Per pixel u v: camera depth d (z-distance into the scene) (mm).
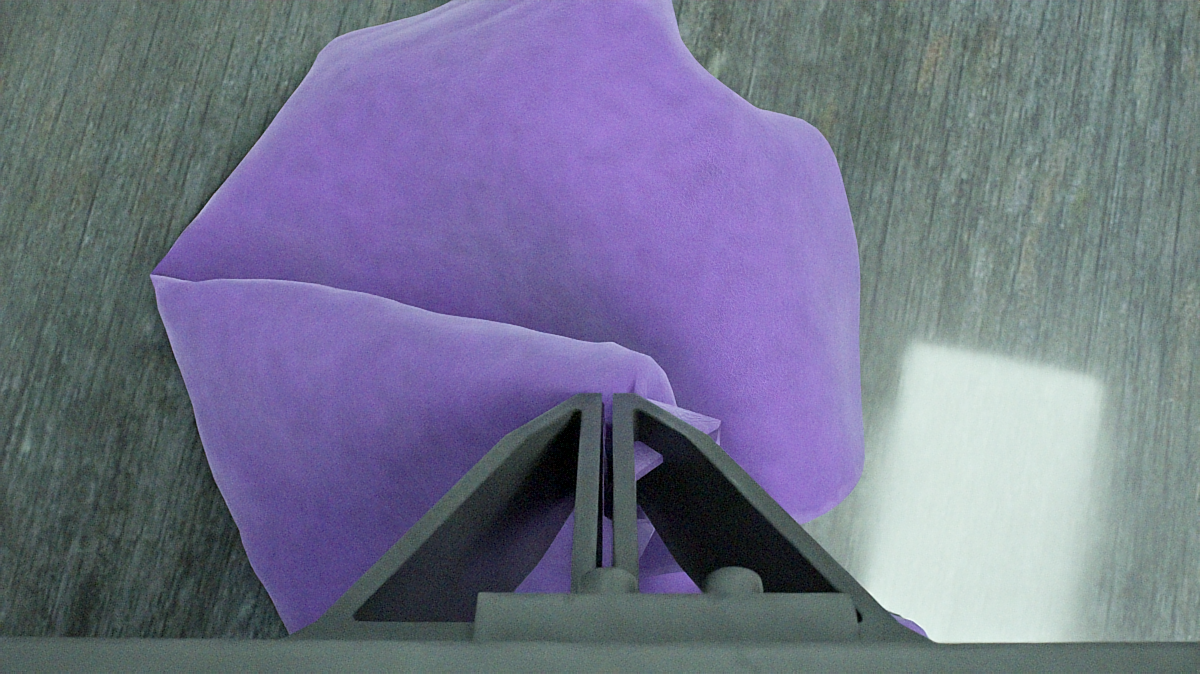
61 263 204
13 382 201
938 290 201
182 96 209
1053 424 197
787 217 163
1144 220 202
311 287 178
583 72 153
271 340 172
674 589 183
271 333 173
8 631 194
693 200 153
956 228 202
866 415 198
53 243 205
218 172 206
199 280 194
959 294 201
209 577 195
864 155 205
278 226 182
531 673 51
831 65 208
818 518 195
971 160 204
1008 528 194
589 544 85
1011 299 200
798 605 58
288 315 173
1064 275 201
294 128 174
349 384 159
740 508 103
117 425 200
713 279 154
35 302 203
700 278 154
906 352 199
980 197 203
